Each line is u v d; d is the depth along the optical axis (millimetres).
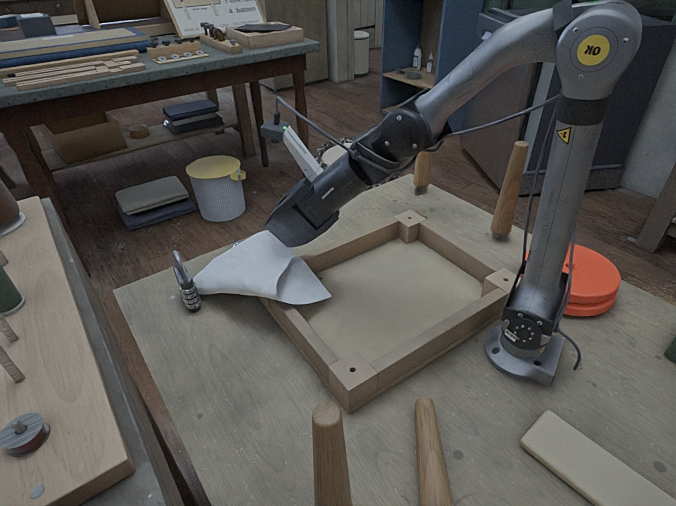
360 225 989
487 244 918
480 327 716
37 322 374
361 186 641
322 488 414
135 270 1866
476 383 639
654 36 1862
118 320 1624
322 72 4080
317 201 674
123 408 324
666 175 2174
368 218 1012
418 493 516
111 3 2058
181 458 1190
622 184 2359
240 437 579
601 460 528
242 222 2158
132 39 1725
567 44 403
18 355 345
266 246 786
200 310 776
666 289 1694
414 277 818
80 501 268
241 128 2669
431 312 742
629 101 2031
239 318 758
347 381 579
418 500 510
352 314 743
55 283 416
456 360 673
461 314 675
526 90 1936
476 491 517
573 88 422
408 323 723
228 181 2060
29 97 1363
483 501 508
